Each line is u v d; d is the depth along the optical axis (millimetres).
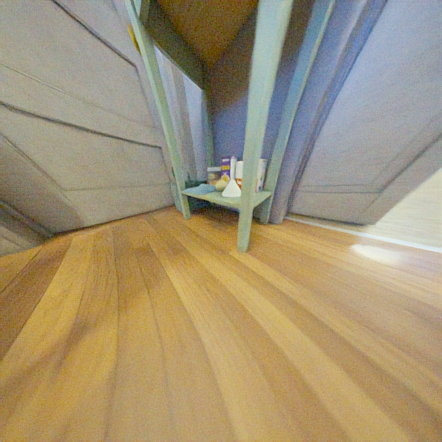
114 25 646
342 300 293
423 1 440
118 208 753
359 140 525
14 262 479
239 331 233
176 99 765
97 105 630
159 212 891
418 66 454
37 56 547
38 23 548
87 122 613
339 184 590
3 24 519
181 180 632
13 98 525
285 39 437
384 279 353
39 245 557
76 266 425
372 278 352
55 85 567
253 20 484
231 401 183
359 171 549
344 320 262
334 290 311
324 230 571
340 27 377
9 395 228
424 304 312
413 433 192
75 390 213
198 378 196
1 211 528
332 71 391
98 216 703
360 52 485
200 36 515
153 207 914
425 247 476
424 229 583
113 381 209
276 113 489
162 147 856
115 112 670
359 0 361
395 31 458
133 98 709
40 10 550
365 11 387
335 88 485
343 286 323
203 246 475
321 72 403
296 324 246
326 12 346
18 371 245
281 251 434
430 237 533
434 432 196
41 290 364
